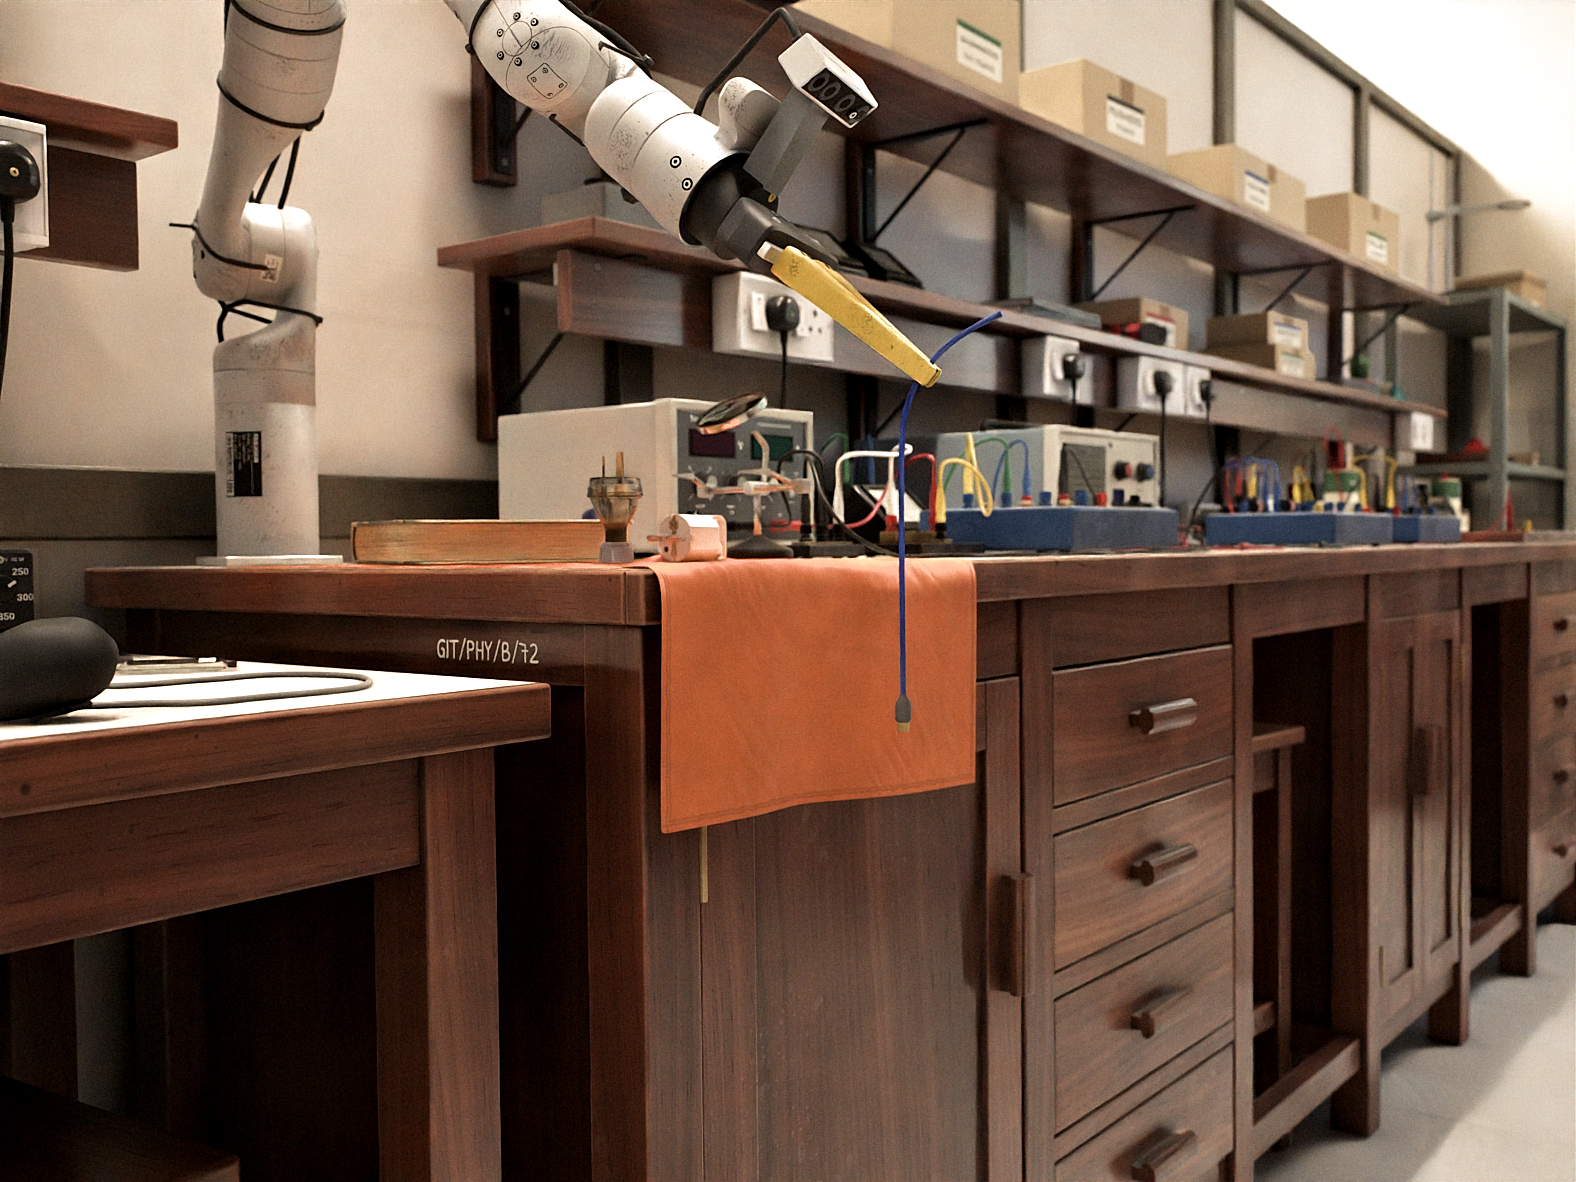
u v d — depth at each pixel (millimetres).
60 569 1378
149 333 1442
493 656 1062
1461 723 2534
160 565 1454
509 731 913
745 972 1057
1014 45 2231
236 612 1263
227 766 765
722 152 977
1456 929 2530
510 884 1114
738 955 1051
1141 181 2571
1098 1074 1488
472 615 1032
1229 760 1743
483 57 1039
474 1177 928
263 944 1320
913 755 1155
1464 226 4992
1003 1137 1344
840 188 2317
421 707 861
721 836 1035
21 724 742
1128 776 1534
